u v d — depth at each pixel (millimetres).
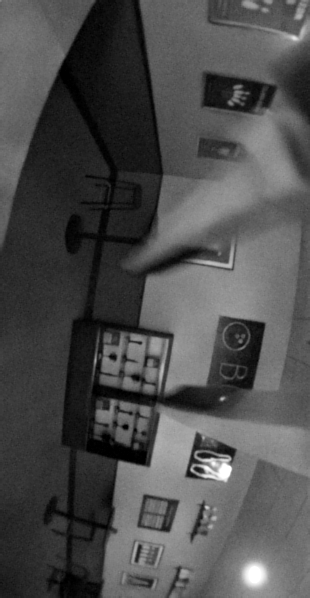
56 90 1871
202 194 68
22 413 2374
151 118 2461
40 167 2039
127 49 1514
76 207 2994
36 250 2303
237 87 1754
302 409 61
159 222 3840
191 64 1605
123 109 2349
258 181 50
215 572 3449
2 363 1988
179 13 1121
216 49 1395
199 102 2076
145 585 3796
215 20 1123
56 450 3366
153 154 3255
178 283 3801
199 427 81
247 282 3688
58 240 2712
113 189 3919
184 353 3783
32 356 2512
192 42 1370
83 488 3952
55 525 3387
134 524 3843
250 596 2061
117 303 3899
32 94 441
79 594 3698
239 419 68
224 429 72
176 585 3595
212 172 3472
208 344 3745
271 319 3642
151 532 3805
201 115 2272
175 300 3804
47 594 2874
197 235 72
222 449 3682
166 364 3380
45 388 2888
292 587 1499
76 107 2325
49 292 2715
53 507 3208
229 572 2939
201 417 80
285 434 55
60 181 2461
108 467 3900
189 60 1564
